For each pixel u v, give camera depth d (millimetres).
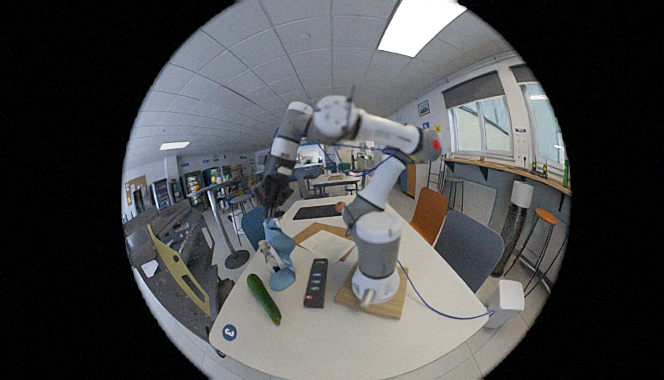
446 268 311
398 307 227
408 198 3126
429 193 932
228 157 5848
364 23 503
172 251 171
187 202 503
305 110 250
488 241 310
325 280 339
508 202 810
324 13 332
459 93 1160
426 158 239
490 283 554
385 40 760
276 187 301
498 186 978
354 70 1563
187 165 2791
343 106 159
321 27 547
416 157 267
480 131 1160
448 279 270
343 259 438
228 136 3311
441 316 173
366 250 230
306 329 196
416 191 2864
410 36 582
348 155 9720
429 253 400
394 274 258
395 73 1575
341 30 628
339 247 506
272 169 261
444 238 589
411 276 326
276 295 286
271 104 2335
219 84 835
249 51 568
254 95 1675
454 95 1287
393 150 292
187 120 1011
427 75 1397
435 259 364
